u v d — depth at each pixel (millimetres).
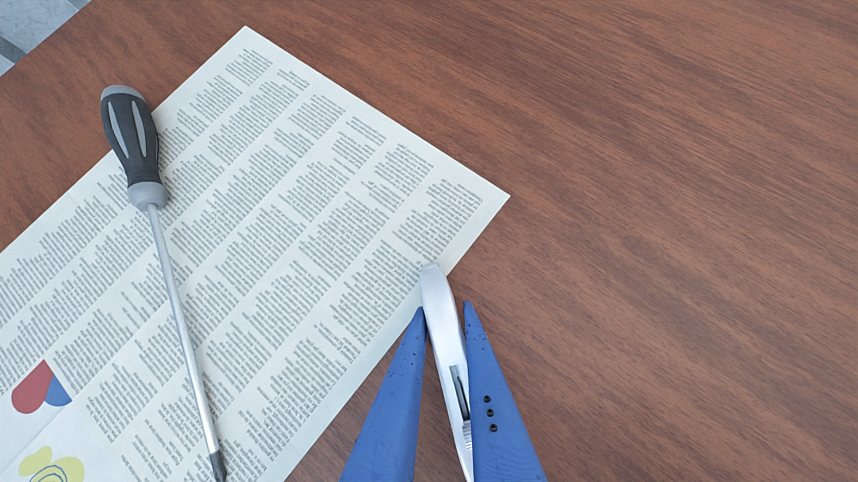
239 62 308
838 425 179
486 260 227
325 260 241
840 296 196
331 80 289
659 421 189
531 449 113
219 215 263
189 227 263
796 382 186
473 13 292
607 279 214
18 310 259
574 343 206
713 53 253
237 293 242
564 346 206
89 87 323
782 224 211
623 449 187
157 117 301
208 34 324
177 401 224
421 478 195
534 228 230
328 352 222
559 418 195
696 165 229
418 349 172
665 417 189
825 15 251
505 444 115
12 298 263
